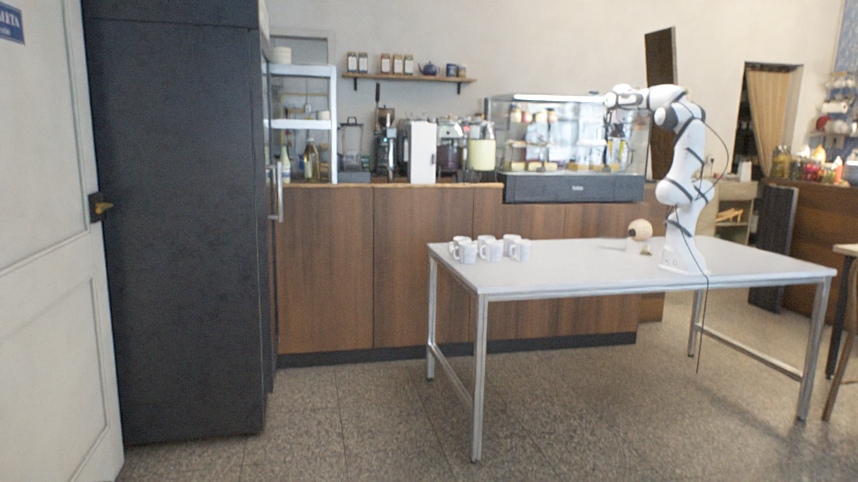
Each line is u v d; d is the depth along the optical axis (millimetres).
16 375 1401
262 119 2106
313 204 2891
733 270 2402
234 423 2318
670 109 2324
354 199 2933
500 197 3112
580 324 3389
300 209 2881
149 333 2170
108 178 2029
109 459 1994
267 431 2410
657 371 3114
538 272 2291
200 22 1995
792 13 5888
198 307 2192
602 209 3268
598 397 2791
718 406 2727
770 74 6112
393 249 3034
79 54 1806
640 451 2324
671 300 4459
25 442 1438
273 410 2589
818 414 2671
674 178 2315
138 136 2024
